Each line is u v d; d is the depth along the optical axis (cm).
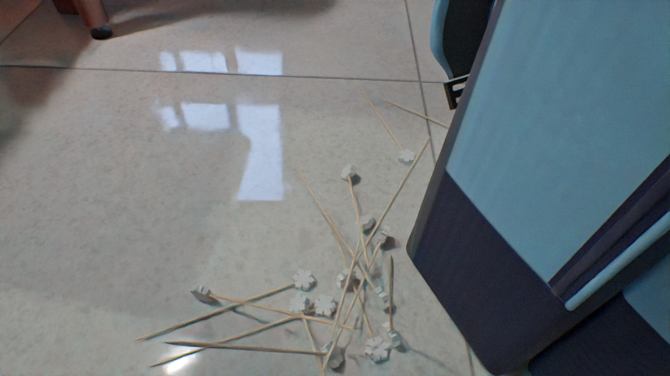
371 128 49.0
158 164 44.1
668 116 13.4
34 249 37.0
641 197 15.0
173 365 31.1
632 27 13.4
